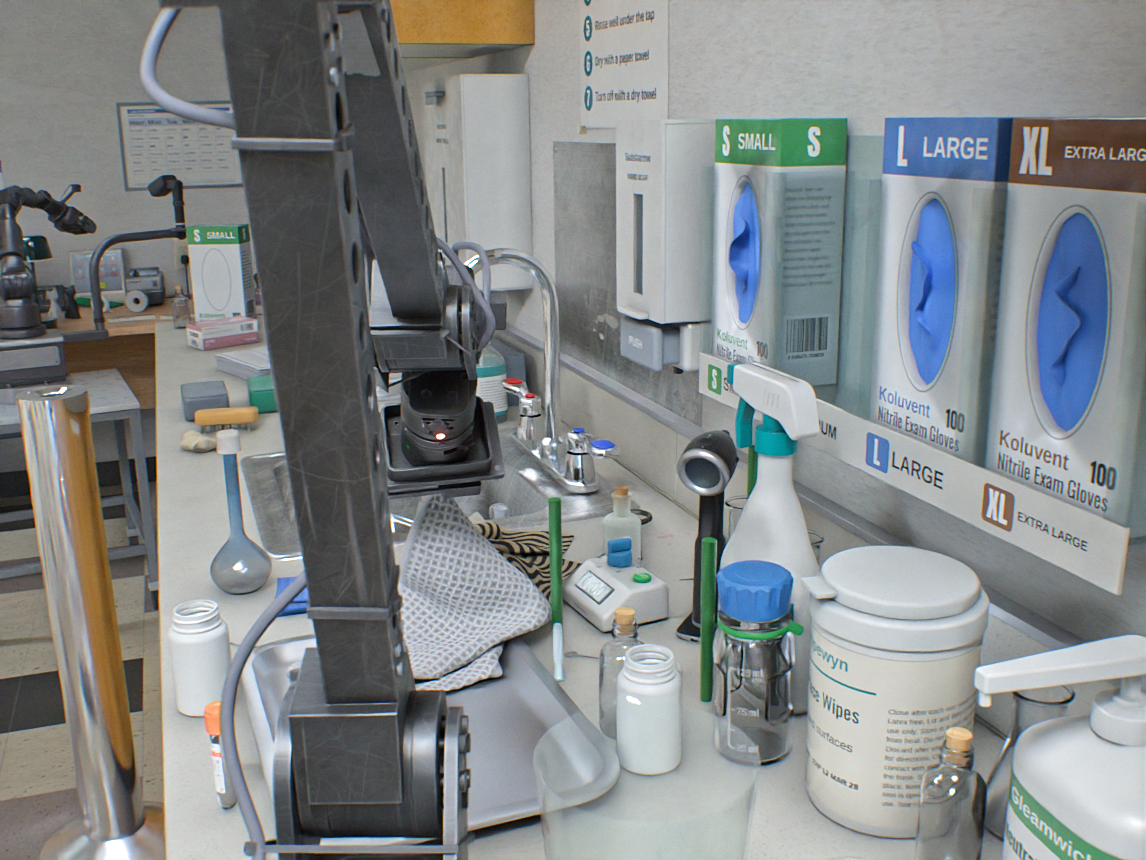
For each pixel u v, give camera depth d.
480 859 0.727
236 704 0.927
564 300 1.776
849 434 0.901
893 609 0.700
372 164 0.577
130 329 3.647
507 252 1.450
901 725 0.714
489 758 0.837
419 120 2.608
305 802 0.506
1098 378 0.659
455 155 1.870
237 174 4.324
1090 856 0.541
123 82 4.111
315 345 0.409
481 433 0.940
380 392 1.946
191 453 1.645
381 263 0.671
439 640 1.002
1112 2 0.711
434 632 1.010
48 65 4.012
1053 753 0.576
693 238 1.145
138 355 4.205
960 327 0.773
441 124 1.939
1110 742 0.559
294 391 0.418
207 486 1.493
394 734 0.495
